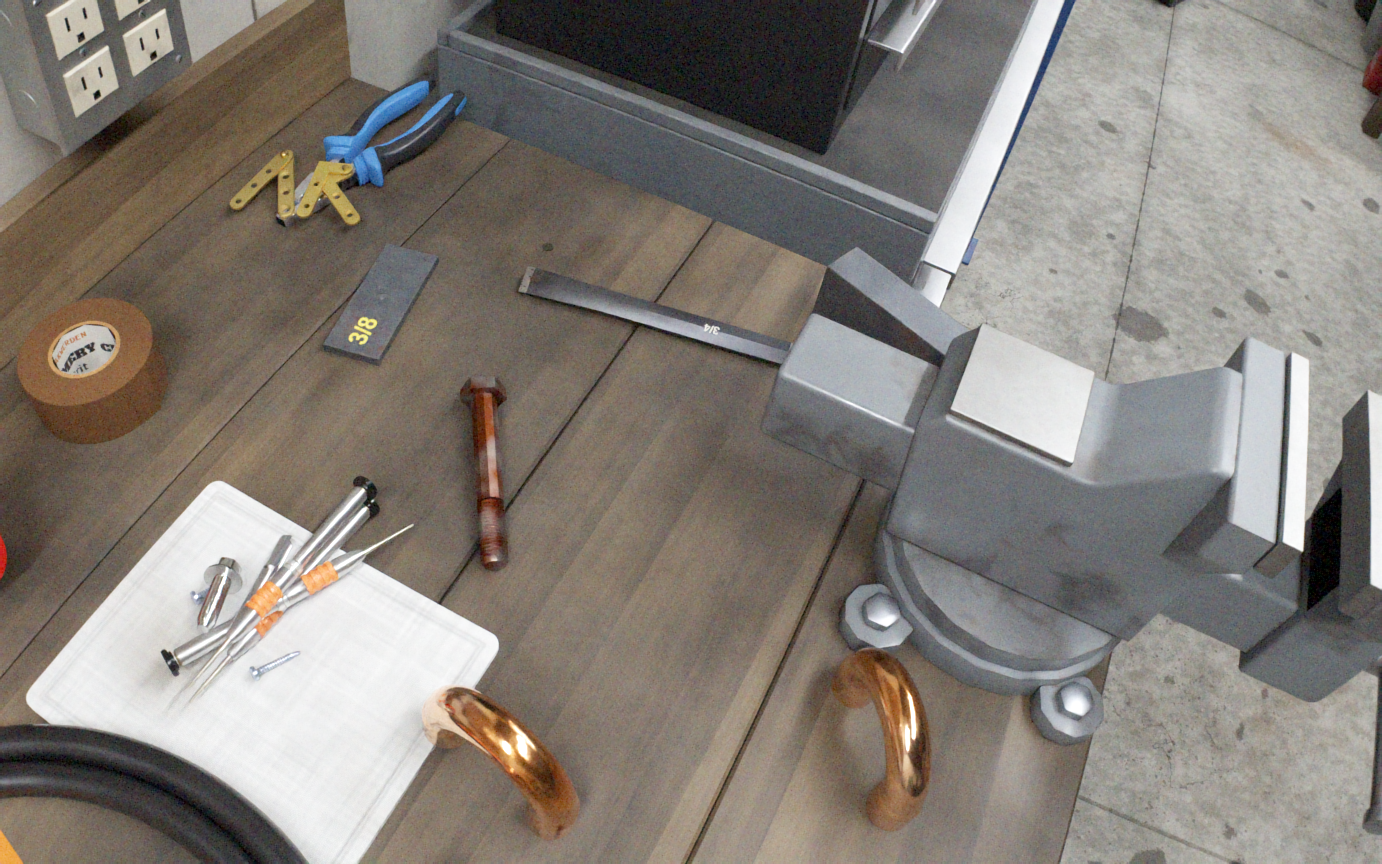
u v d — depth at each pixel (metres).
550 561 0.552
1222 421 0.431
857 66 0.777
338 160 0.714
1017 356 0.491
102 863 0.416
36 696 0.456
